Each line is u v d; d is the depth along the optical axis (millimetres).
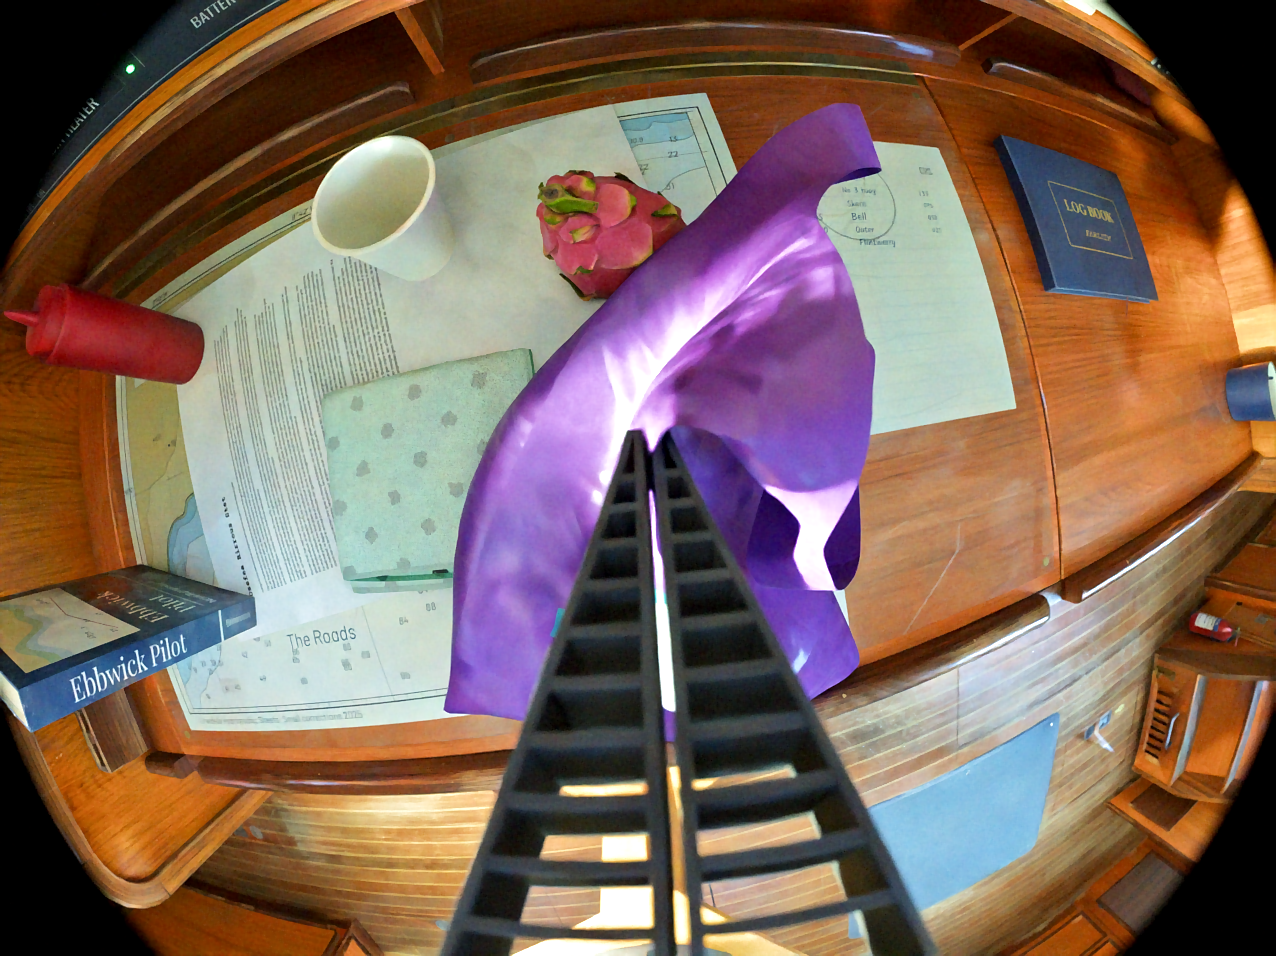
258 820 1179
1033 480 349
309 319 322
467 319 327
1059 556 357
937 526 347
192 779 372
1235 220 280
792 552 188
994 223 340
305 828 1185
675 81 327
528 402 280
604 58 324
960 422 345
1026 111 337
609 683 77
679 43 319
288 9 133
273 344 322
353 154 232
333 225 251
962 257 340
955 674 1230
